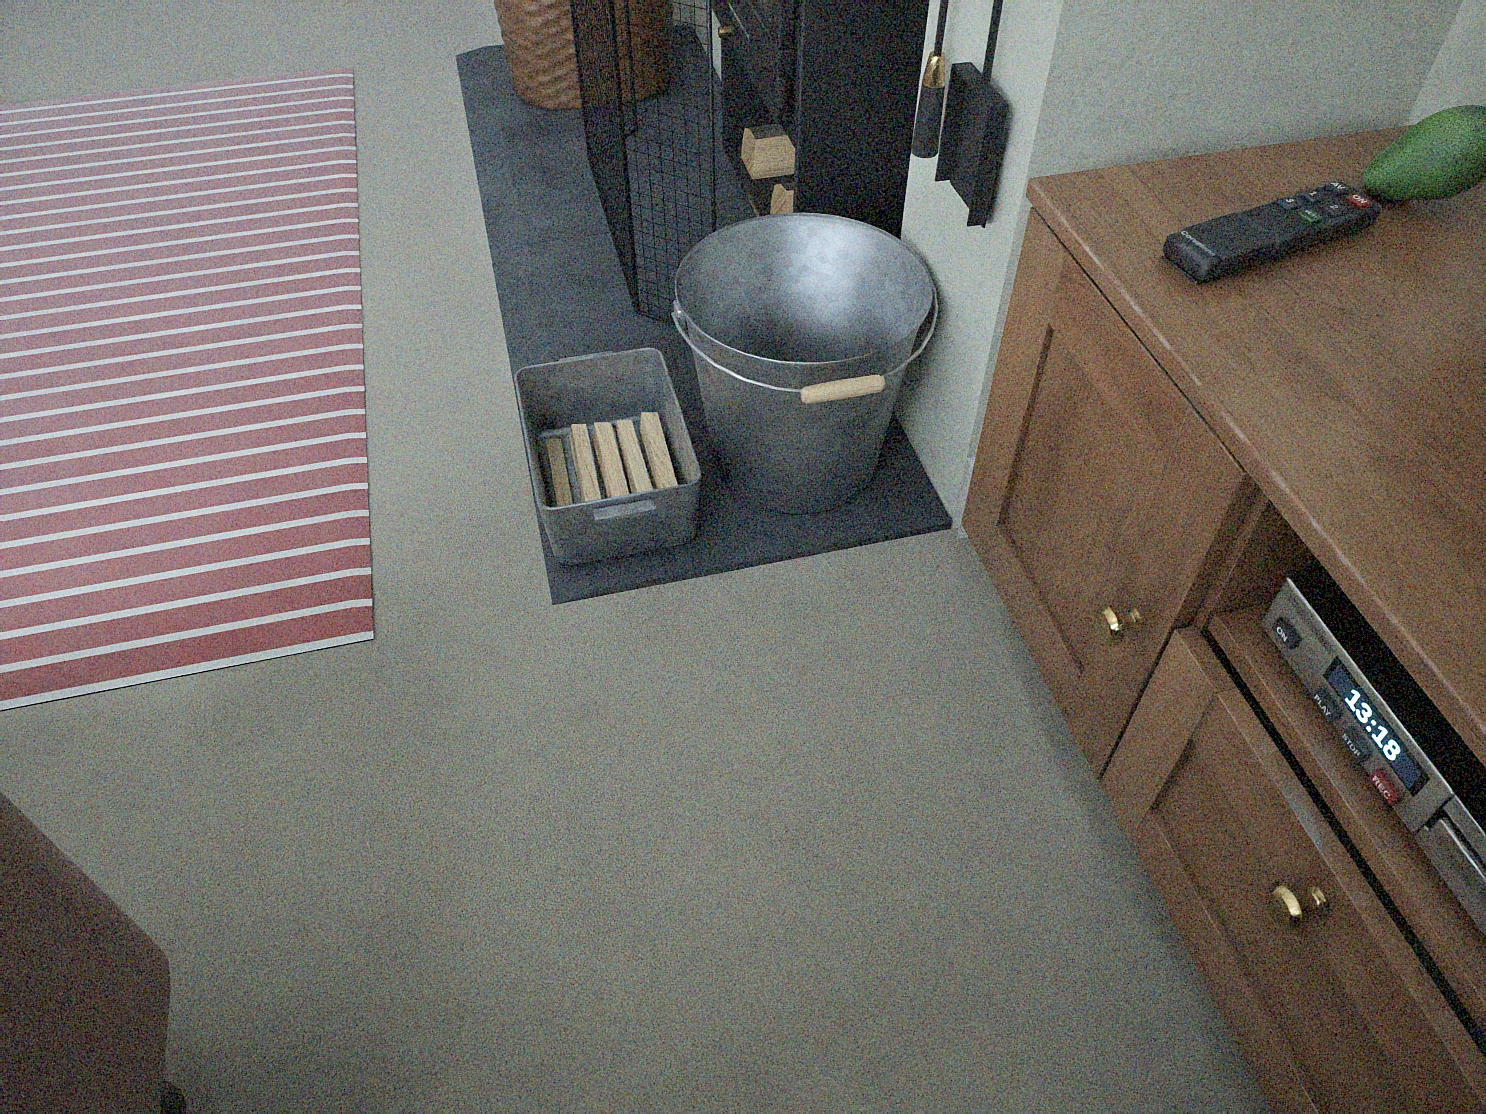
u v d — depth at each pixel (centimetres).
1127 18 91.0
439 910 103.2
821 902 103.6
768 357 143.8
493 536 135.0
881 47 142.3
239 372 155.4
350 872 105.7
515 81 207.9
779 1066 93.9
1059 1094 92.3
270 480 140.8
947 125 107.4
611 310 163.9
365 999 97.7
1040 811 109.9
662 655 122.9
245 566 131.1
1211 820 84.0
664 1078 93.2
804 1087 92.7
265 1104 91.9
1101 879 105.1
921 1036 95.5
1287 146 94.7
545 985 98.5
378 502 139.0
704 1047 94.9
